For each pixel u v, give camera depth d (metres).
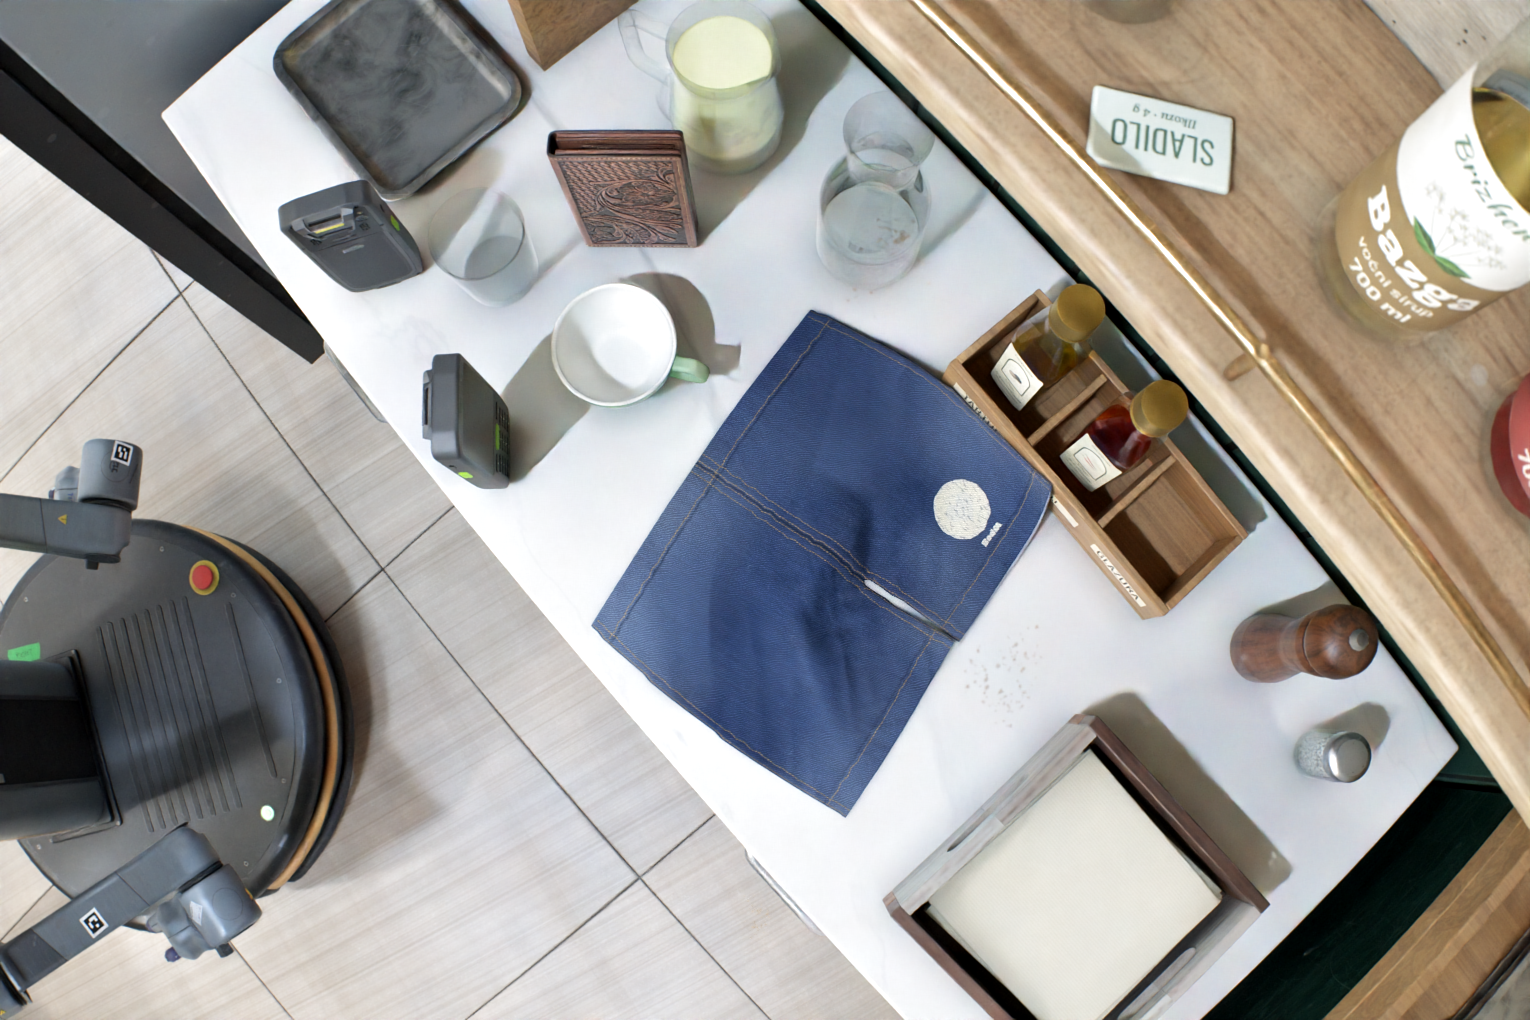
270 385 1.933
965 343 1.024
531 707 1.872
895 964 0.960
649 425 1.013
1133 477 1.004
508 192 1.038
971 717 0.986
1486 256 0.378
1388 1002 0.822
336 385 1.933
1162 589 0.993
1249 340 0.455
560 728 1.869
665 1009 1.815
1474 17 0.459
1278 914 0.965
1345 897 1.055
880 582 0.995
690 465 1.009
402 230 0.950
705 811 1.854
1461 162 0.359
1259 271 0.495
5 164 1.987
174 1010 1.796
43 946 1.139
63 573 1.628
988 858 0.923
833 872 0.969
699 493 1.004
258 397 1.930
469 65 1.053
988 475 0.998
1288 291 0.494
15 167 1.986
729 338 1.023
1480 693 0.473
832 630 0.987
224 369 1.937
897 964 0.960
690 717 0.984
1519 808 0.483
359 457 1.919
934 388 1.004
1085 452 0.914
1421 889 0.945
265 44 1.058
